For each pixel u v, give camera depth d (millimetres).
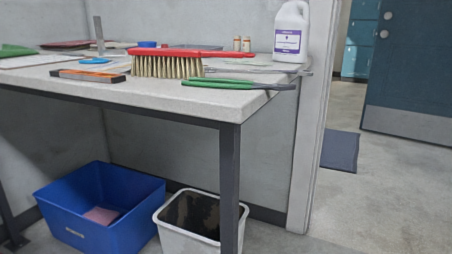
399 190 1791
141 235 1297
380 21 2391
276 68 839
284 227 1463
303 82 1160
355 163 2116
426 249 1329
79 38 1558
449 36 2155
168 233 996
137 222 1244
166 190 1767
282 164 1347
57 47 1273
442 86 2275
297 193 1350
